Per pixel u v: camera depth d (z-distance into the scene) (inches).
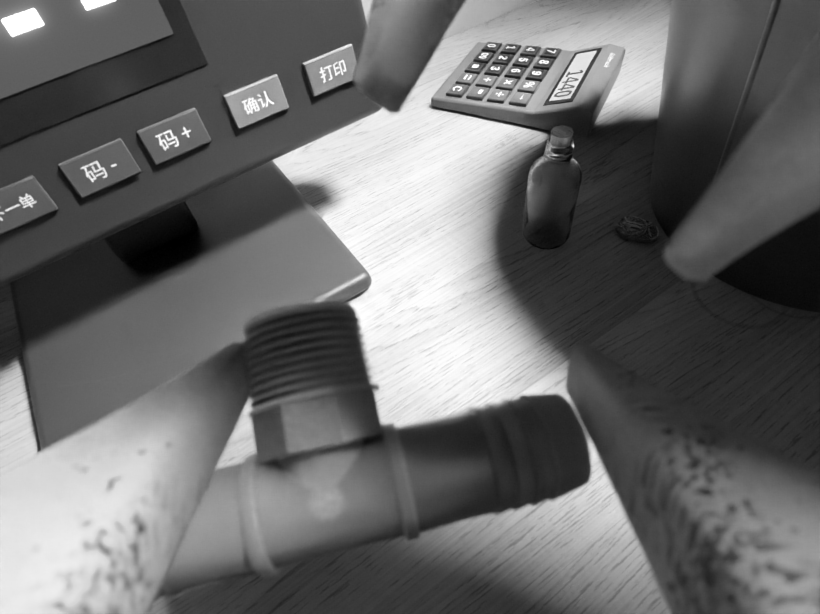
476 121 21.23
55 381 14.35
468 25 26.25
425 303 15.68
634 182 18.09
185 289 16.03
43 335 15.43
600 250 16.31
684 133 13.36
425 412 13.48
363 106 15.57
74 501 2.52
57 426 13.45
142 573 2.63
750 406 12.72
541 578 10.87
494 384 13.79
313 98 14.60
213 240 17.28
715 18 10.69
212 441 3.60
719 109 11.70
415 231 17.62
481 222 17.59
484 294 15.68
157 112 12.65
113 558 2.40
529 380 13.76
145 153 12.99
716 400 12.91
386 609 10.79
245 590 11.27
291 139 14.89
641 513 3.05
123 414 3.28
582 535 11.31
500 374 13.95
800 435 12.16
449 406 13.52
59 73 11.13
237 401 4.13
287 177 20.14
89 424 13.41
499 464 3.73
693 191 13.97
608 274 15.69
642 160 18.77
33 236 12.58
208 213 18.17
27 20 10.38
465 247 16.94
